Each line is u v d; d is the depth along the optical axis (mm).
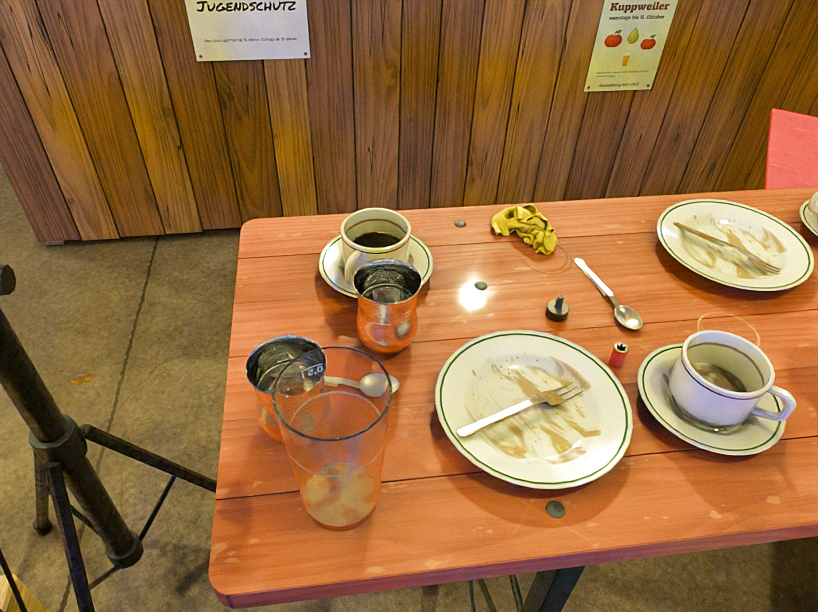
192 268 1939
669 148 2032
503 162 1986
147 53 1620
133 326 1750
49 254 1972
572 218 863
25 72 1615
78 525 1320
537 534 526
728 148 2060
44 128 1722
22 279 1883
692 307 736
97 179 1847
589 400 620
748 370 614
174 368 1642
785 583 1264
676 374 605
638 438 599
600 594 1240
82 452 937
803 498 556
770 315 729
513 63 1765
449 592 1236
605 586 1252
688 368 581
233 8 1570
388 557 509
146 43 1603
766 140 2059
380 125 1843
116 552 1128
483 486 558
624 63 1805
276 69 1690
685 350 594
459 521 533
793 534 549
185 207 1949
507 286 756
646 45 1776
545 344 663
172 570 1256
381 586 509
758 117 1992
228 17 1583
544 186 2070
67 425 914
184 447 1466
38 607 1040
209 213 1977
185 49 1627
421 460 576
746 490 561
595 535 527
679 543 529
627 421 589
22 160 1777
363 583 500
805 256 783
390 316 616
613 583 1256
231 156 1852
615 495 554
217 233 2072
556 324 711
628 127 1956
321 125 1819
